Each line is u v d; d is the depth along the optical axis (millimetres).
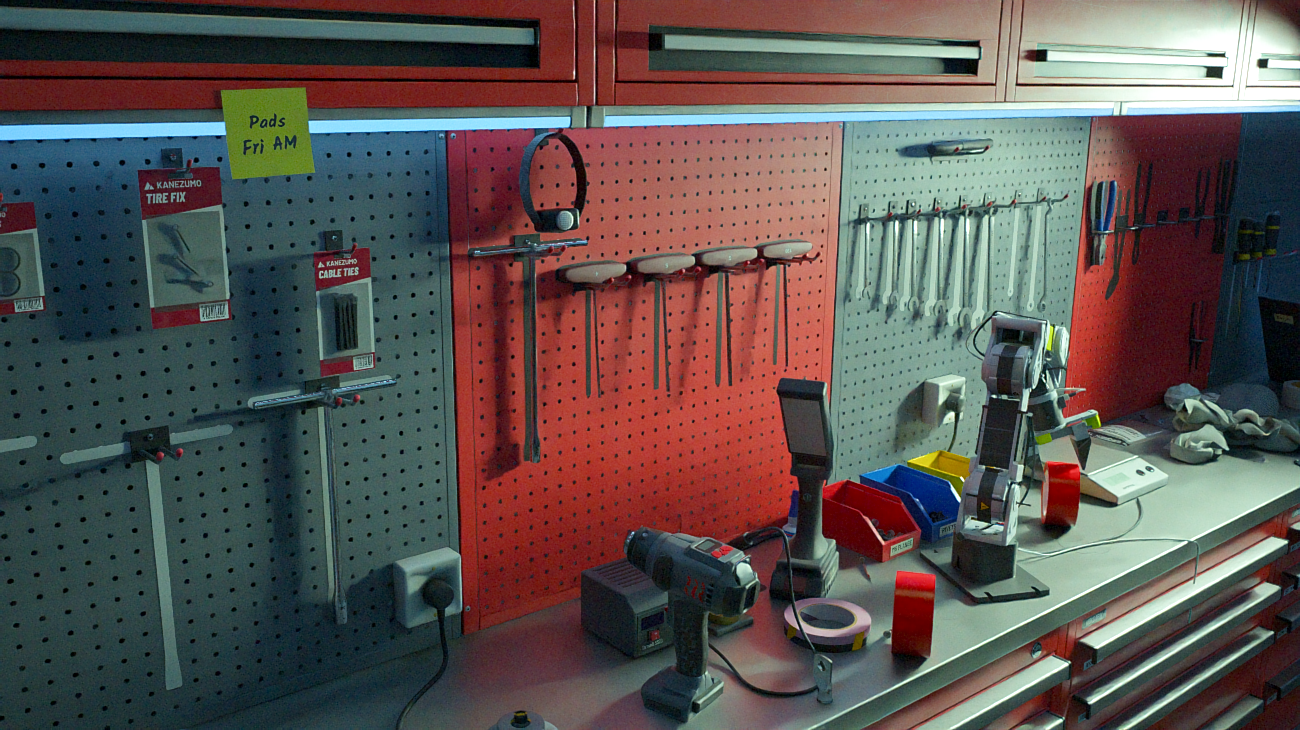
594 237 1591
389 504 1466
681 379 1747
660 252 1672
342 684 1454
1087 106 1871
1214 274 2809
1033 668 1674
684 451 1780
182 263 1224
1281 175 2941
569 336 1596
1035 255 2294
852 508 1864
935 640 1581
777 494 1938
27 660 1222
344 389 1376
